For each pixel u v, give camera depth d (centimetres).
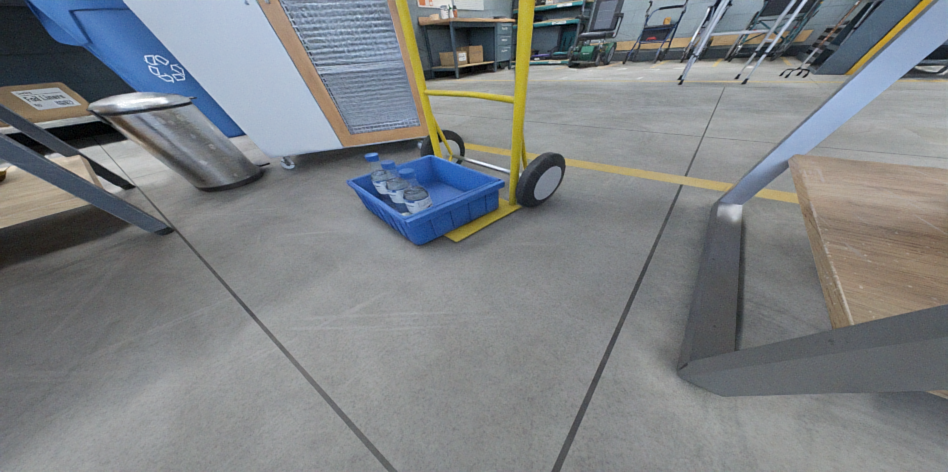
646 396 33.5
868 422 30.0
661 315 42.9
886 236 30.6
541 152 108.9
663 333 40.3
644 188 78.3
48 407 36.9
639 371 36.0
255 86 81.7
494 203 68.1
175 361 41.5
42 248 71.3
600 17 381.5
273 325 46.0
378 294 50.4
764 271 49.2
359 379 37.4
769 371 23.7
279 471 29.6
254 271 58.1
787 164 53.1
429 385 36.2
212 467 30.2
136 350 43.5
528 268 53.7
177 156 82.9
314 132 97.8
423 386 36.1
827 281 26.8
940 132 100.1
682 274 49.8
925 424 29.5
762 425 30.3
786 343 22.6
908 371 16.5
